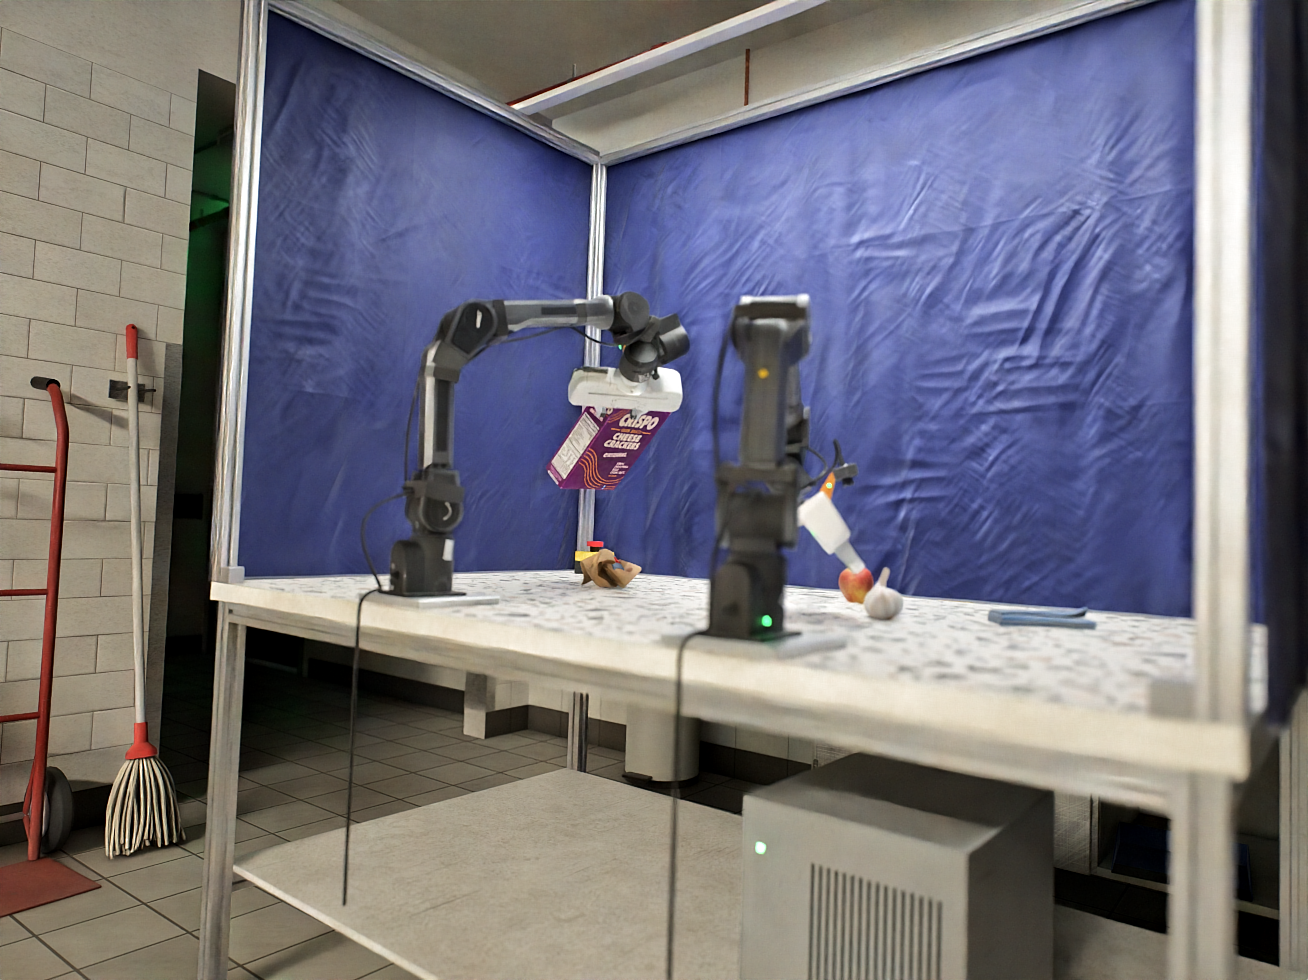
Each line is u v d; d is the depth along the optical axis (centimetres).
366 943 129.3
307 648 458.5
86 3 233.5
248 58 158.7
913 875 96.2
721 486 95.6
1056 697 71.2
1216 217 63.7
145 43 245.0
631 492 221.5
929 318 175.2
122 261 240.4
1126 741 65.2
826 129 192.5
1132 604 151.2
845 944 100.6
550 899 145.1
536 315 138.3
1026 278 164.5
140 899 192.1
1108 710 66.6
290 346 169.7
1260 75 143.0
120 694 240.0
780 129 200.3
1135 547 151.4
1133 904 207.7
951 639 107.9
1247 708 62.4
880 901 98.3
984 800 111.5
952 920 93.3
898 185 182.1
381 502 126.0
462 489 129.6
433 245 194.4
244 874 152.2
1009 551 163.5
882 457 180.9
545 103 204.3
